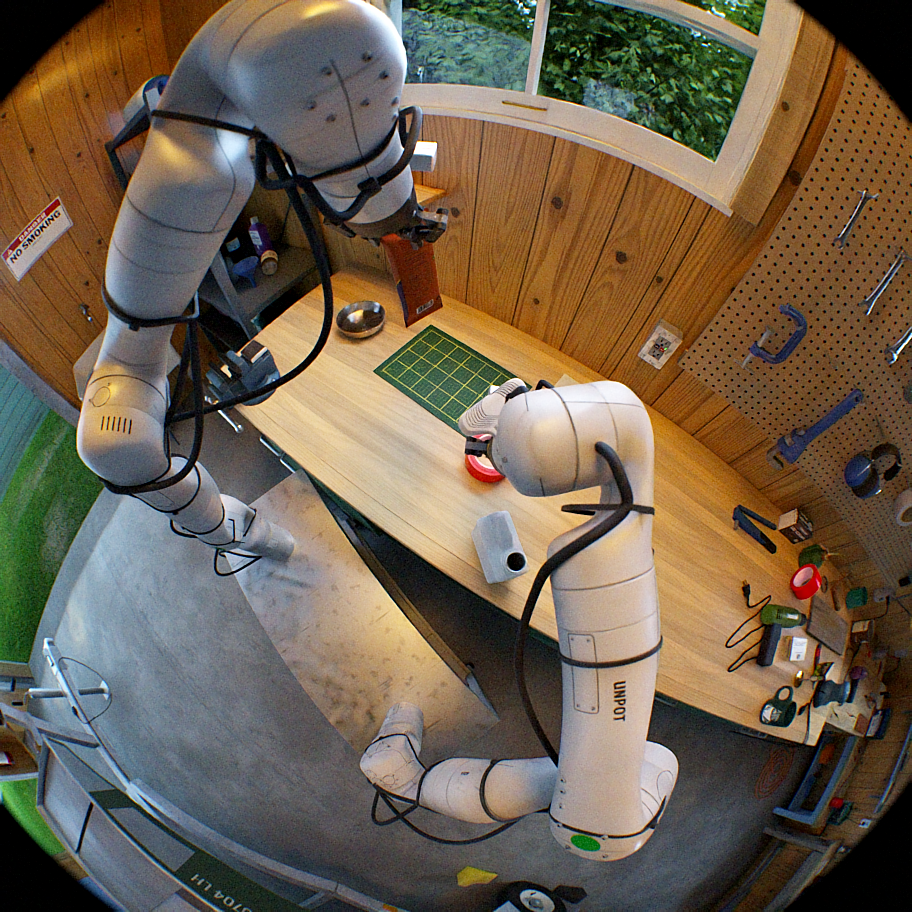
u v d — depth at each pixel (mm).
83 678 877
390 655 707
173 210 81
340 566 799
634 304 651
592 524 185
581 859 695
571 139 417
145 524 1454
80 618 1077
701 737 1016
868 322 217
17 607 854
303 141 87
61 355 837
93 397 159
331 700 641
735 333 498
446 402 815
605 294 681
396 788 330
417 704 653
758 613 576
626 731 127
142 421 191
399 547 1528
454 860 751
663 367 726
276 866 441
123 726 823
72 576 1190
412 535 674
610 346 792
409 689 670
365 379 842
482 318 960
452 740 611
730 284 449
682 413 786
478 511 702
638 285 606
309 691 646
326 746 1064
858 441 359
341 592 770
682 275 515
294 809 846
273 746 1022
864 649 437
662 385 769
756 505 721
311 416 788
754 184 256
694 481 750
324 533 835
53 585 1107
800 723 364
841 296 246
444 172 629
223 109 70
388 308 967
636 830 88
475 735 618
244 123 88
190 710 1022
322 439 761
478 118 463
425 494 714
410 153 153
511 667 1293
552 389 200
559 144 440
